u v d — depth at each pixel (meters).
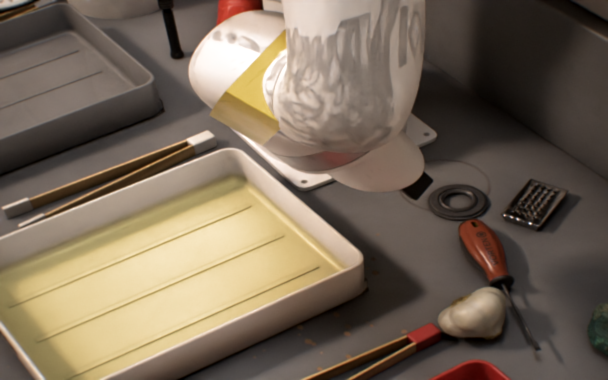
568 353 0.810
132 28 1.131
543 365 0.803
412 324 0.837
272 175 0.963
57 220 0.879
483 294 0.800
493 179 0.945
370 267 0.880
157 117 1.027
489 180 0.945
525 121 0.987
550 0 0.875
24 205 0.937
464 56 1.008
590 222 0.904
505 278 0.838
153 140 1.004
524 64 0.939
